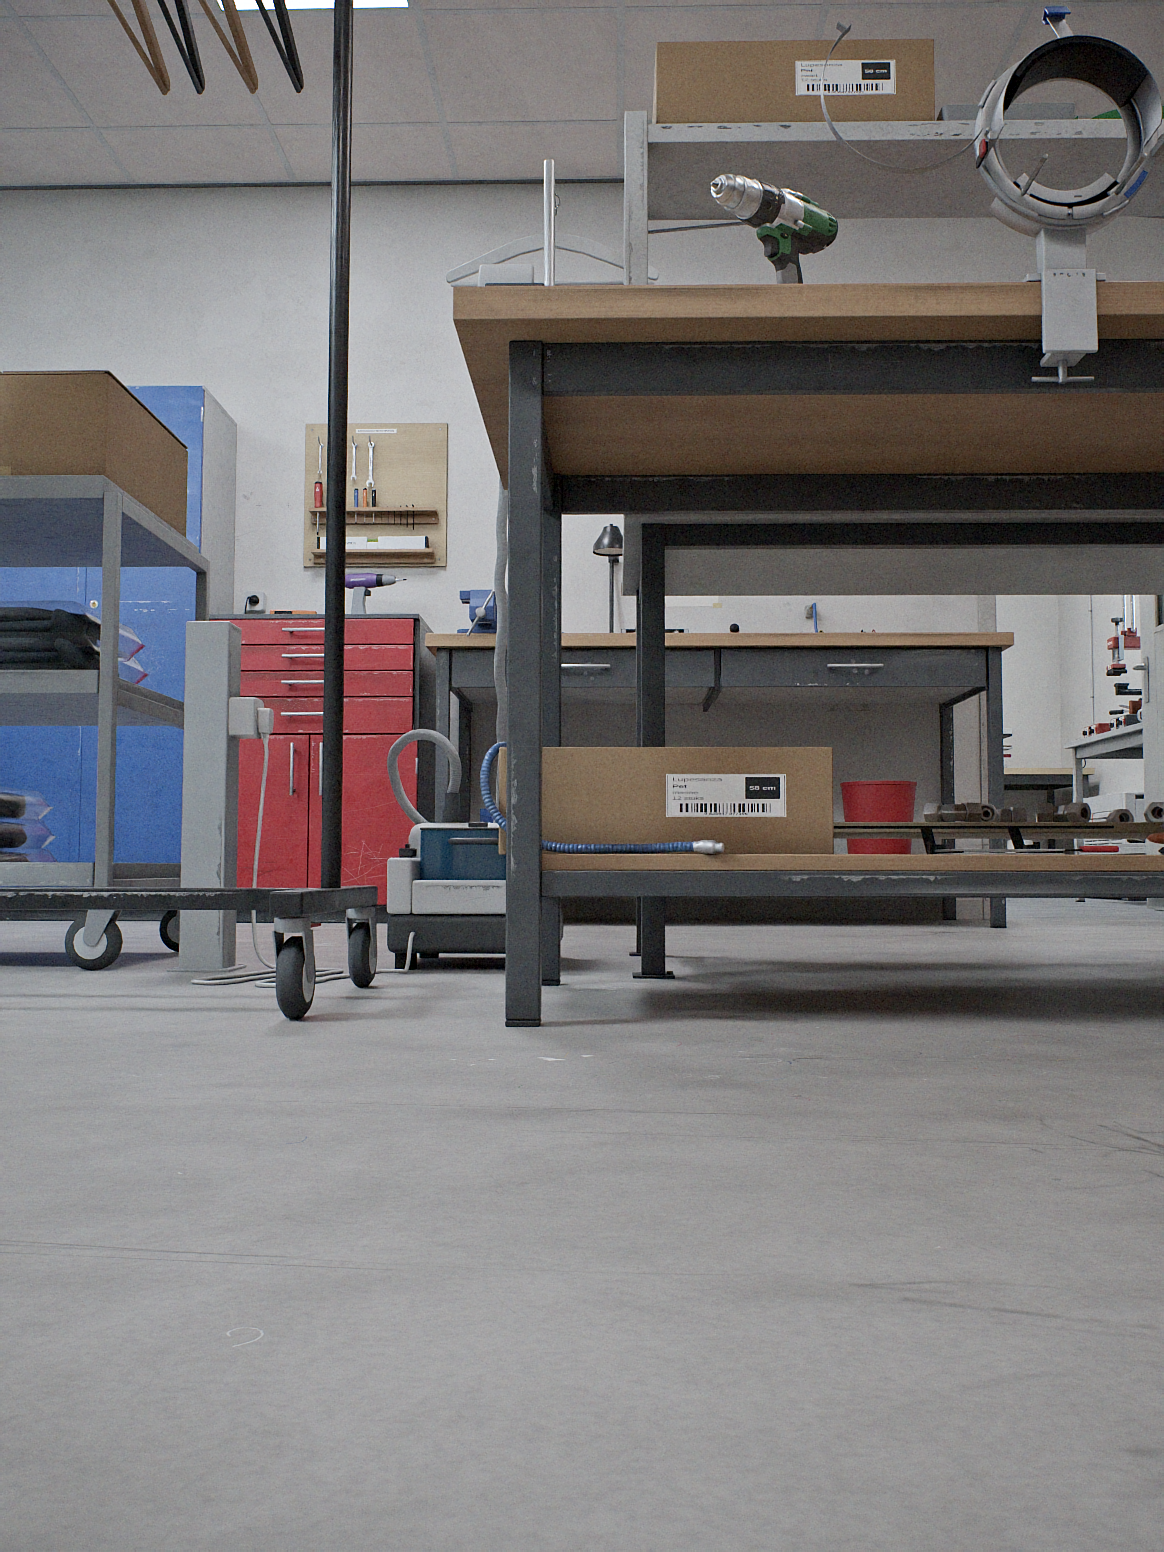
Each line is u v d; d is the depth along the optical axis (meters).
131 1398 0.465
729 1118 0.987
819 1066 1.244
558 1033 1.487
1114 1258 0.634
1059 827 1.931
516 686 1.567
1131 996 1.921
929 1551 0.362
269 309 4.944
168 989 2.002
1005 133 1.996
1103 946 3.133
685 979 2.200
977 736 4.780
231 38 4.074
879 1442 0.431
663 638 2.266
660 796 1.682
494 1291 0.584
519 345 1.592
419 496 4.870
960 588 2.807
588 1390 0.474
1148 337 1.580
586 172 4.863
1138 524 2.263
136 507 2.477
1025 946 3.129
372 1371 0.491
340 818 1.823
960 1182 0.787
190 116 4.500
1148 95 1.489
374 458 4.883
